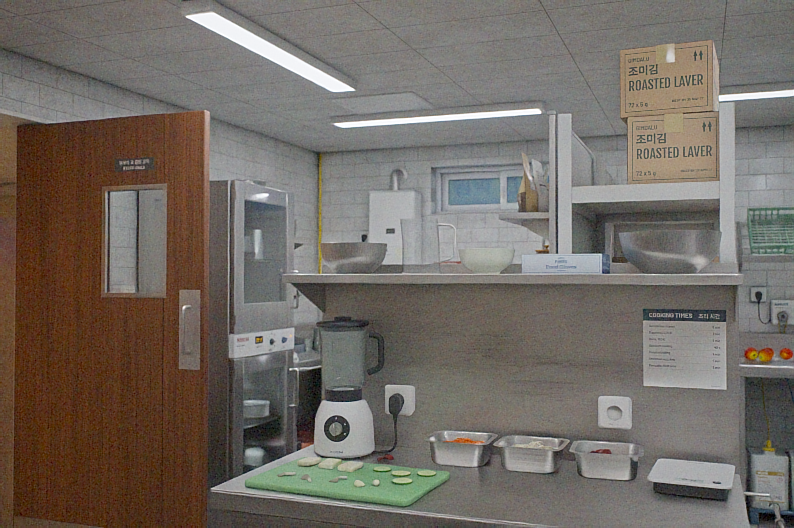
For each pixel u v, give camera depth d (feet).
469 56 11.290
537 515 5.430
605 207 8.866
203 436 10.514
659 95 7.107
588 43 10.655
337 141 18.357
